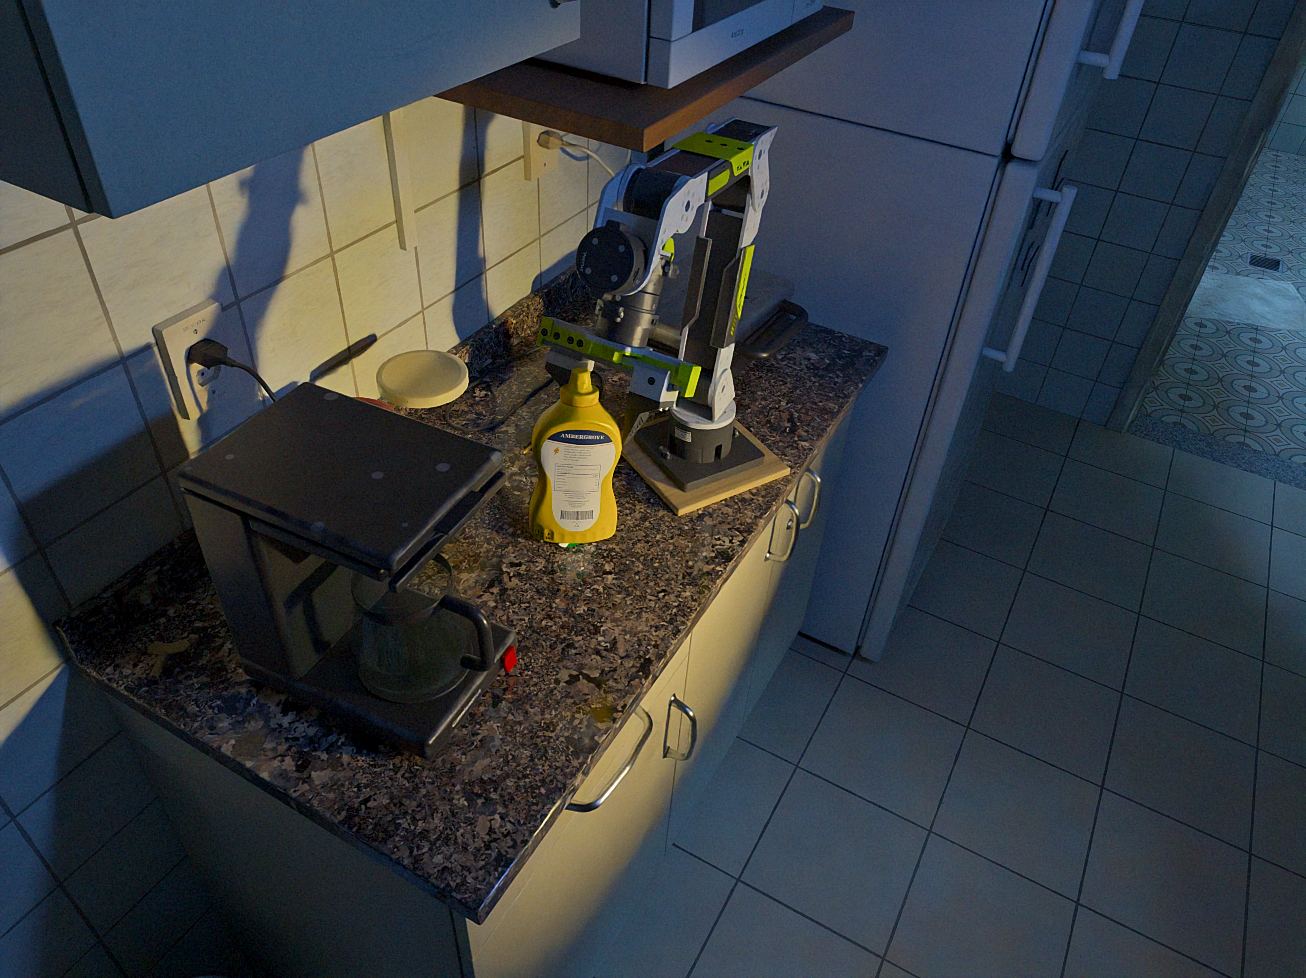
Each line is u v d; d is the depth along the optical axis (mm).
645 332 977
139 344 989
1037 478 2892
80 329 925
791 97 1588
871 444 1897
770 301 1570
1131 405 3037
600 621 1144
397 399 1189
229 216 1031
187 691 1029
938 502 2080
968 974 1737
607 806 1251
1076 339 3014
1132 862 1929
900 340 1738
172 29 556
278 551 898
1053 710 2214
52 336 903
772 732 2118
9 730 1017
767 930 1776
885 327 1738
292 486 845
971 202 1539
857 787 2023
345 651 1034
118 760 1172
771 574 1655
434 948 1035
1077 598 2504
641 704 1221
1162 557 2650
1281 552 2699
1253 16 2357
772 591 1716
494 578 1187
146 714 1025
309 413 929
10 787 1045
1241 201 4736
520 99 1007
